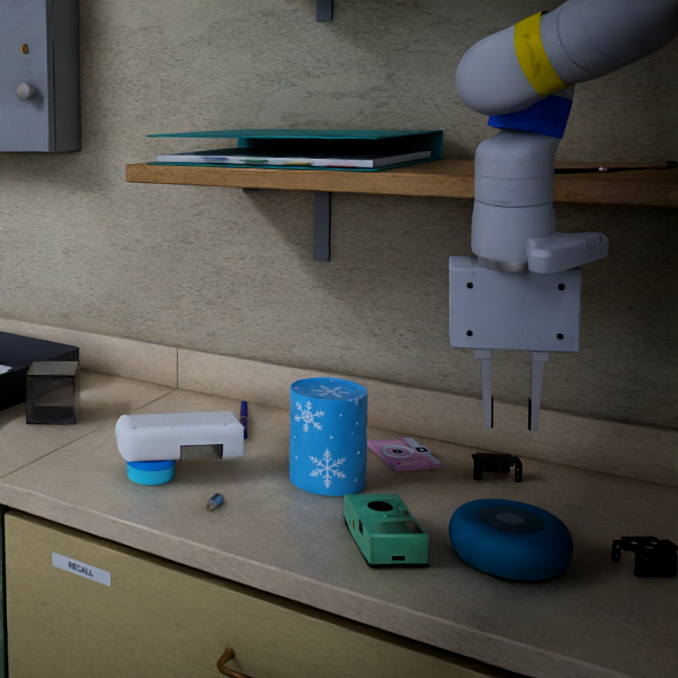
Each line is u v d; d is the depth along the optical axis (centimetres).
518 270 85.8
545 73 77.1
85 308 167.4
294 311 142.7
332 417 110.7
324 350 140.3
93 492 113.8
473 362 127.3
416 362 132.0
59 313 171.3
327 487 111.7
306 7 136.9
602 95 114.8
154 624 106.0
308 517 106.1
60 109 158.8
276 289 144.2
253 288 146.6
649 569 91.3
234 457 124.4
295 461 114.5
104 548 109.4
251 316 147.3
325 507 108.7
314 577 92.7
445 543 99.4
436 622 85.0
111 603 109.6
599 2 71.1
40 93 156.7
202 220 151.0
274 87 141.2
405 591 89.7
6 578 119.8
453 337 90.3
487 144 85.8
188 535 102.1
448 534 101.4
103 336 163.3
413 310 131.6
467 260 90.8
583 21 72.6
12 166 174.9
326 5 134.3
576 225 117.9
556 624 83.5
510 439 123.5
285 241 142.5
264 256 144.9
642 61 111.8
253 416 140.6
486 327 89.0
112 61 158.8
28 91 155.0
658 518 104.1
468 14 123.4
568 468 118.9
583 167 106.9
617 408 117.0
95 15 160.0
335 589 90.9
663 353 113.4
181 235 153.7
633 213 114.0
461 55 124.4
